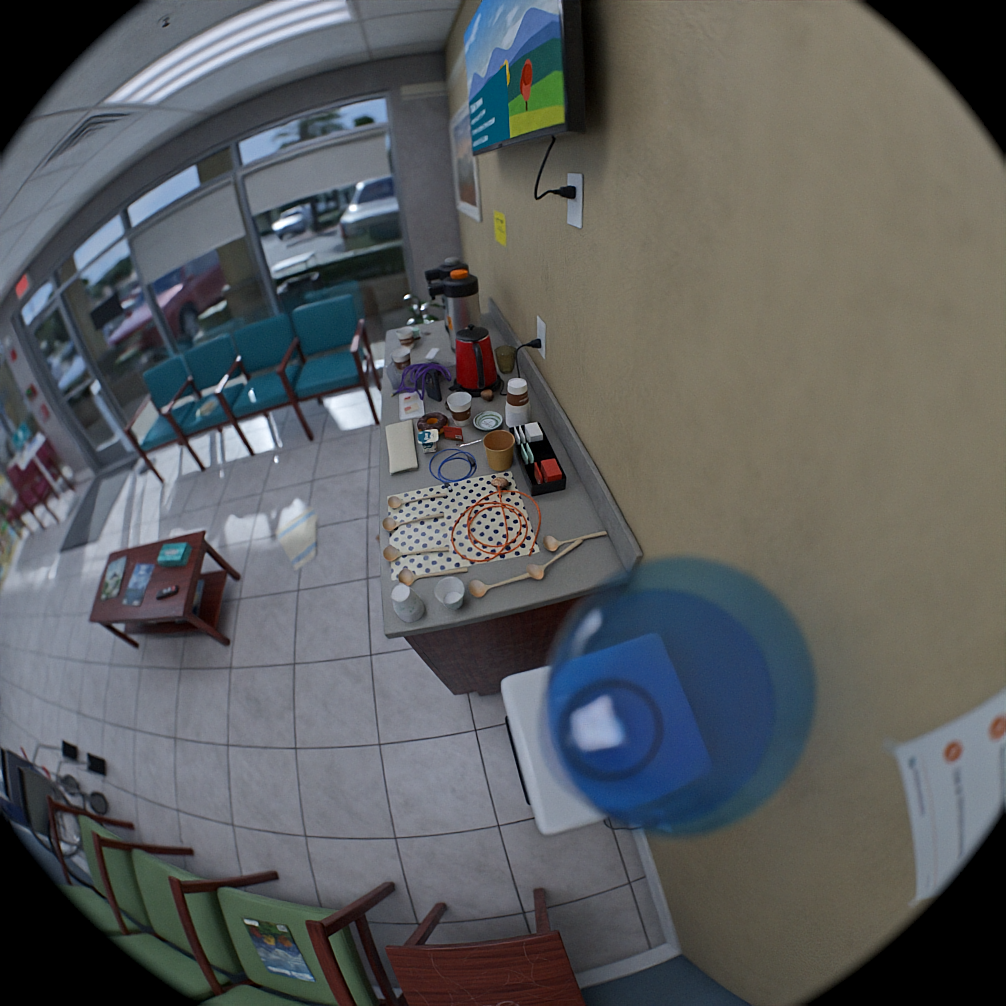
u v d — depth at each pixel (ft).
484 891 2.735
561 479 3.174
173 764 3.338
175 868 1.366
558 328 3.213
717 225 1.078
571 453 3.459
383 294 14.244
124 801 2.352
